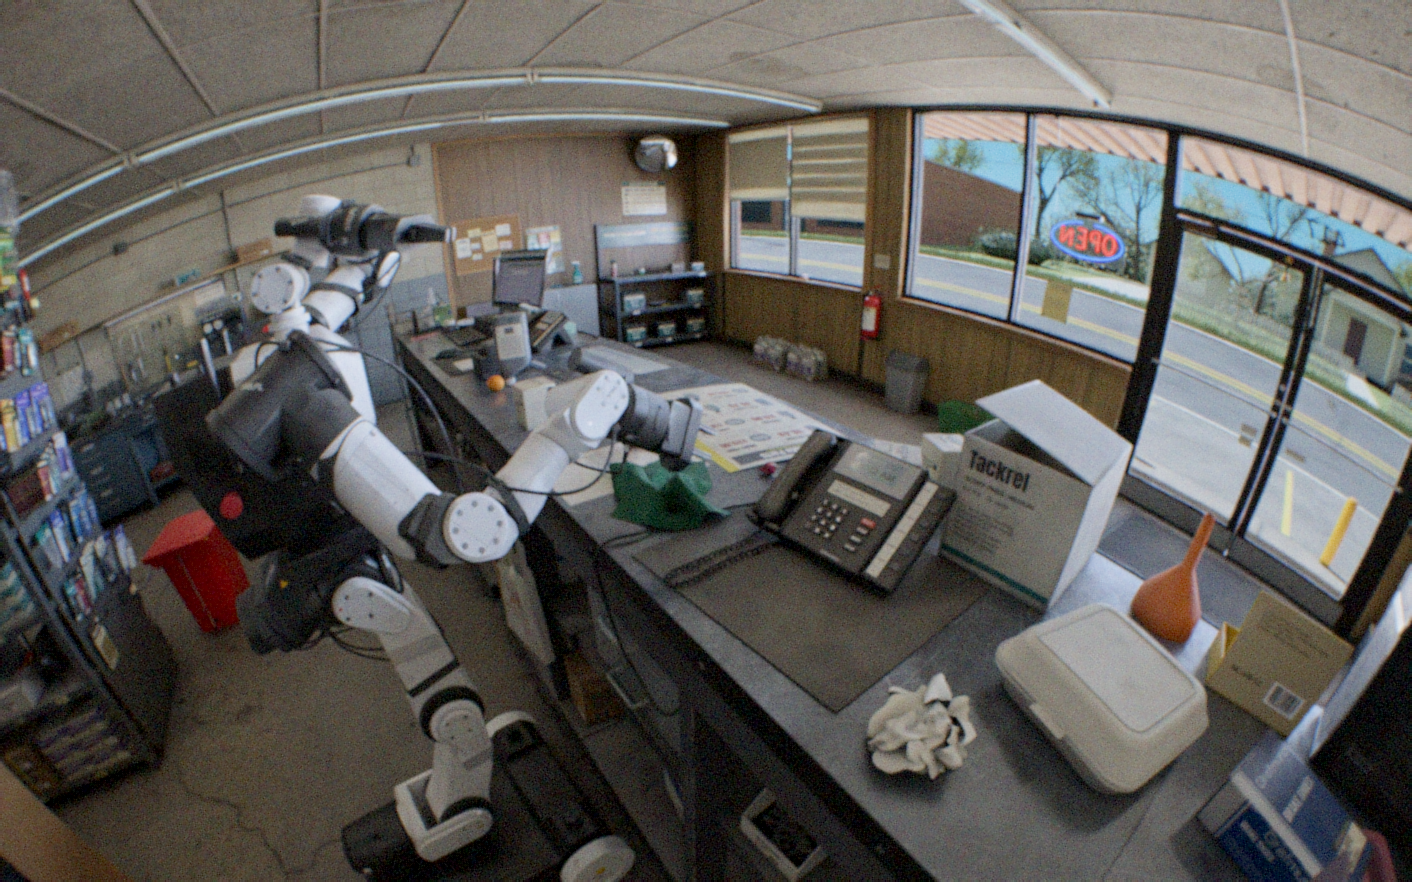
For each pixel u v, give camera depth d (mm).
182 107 1288
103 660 1410
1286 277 1555
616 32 1941
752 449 1151
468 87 2539
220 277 3580
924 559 820
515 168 4551
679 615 736
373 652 2168
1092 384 3025
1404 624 287
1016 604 730
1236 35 568
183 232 3117
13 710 1108
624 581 839
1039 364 3327
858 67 2380
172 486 4098
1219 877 359
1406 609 295
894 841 467
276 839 1440
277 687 1994
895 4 1401
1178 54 920
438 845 1191
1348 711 366
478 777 1234
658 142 4844
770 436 1207
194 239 3222
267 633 760
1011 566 730
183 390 506
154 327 3372
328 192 3740
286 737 1785
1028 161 2651
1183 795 446
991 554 751
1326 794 325
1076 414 740
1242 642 505
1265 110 911
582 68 2493
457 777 1192
